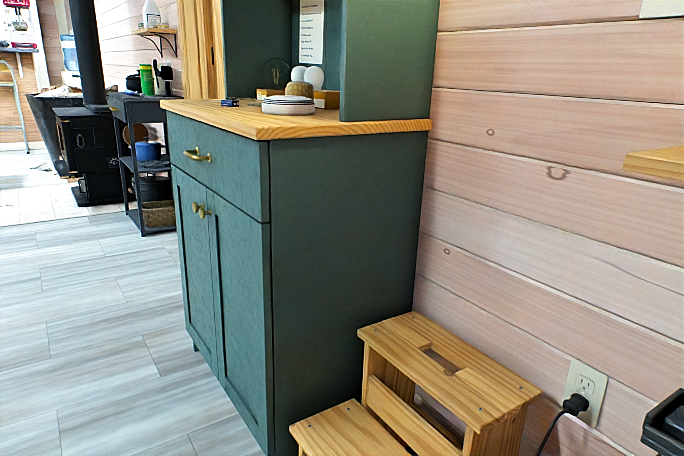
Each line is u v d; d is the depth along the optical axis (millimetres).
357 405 1153
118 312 1963
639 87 721
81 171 3236
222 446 1291
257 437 1177
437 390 909
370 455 1004
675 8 662
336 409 1137
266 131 869
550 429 839
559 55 819
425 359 1006
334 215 1030
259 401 1119
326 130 941
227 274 1194
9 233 2806
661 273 737
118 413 1399
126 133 3078
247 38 1484
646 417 669
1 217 3071
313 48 1460
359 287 1136
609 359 830
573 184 835
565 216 857
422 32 1018
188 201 1399
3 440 1287
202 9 2548
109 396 1469
